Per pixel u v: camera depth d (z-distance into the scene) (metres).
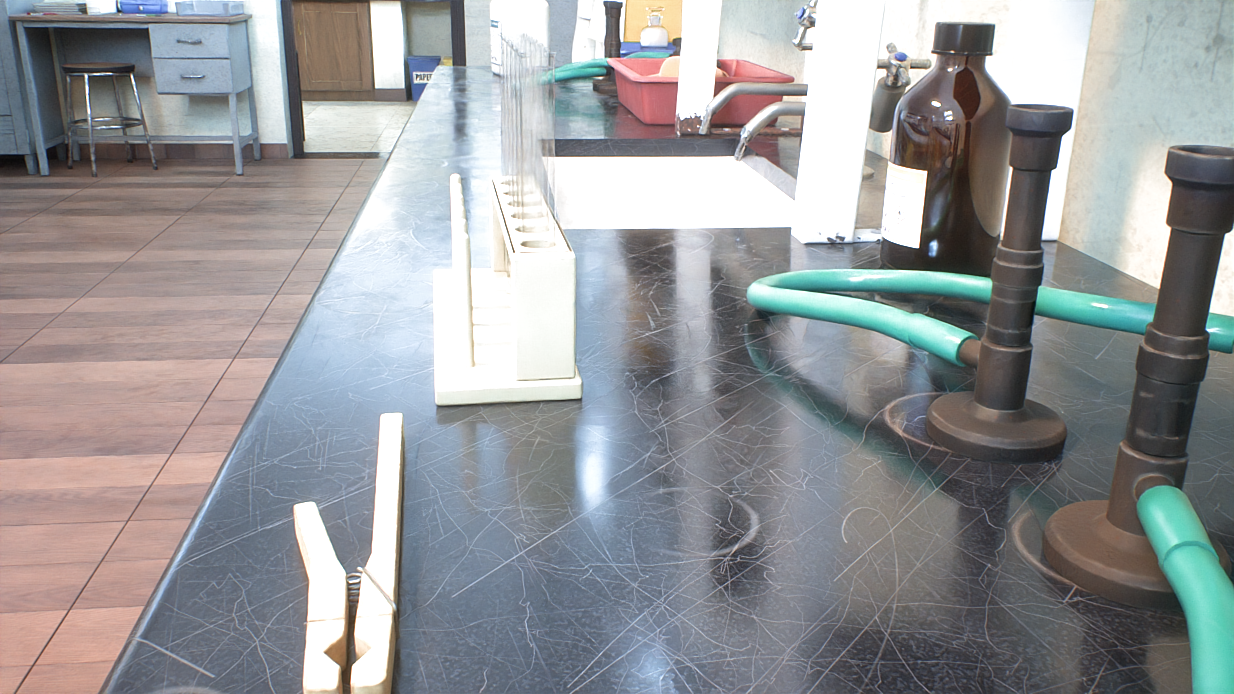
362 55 8.252
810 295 0.571
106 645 1.658
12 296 3.367
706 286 0.701
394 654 0.318
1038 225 0.440
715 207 1.349
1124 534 0.364
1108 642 0.332
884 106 0.984
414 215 0.886
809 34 1.349
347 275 0.711
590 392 0.521
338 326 0.610
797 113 0.988
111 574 1.850
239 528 0.390
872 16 0.763
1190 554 0.306
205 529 0.389
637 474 0.437
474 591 0.353
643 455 0.455
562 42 4.234
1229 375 0.559
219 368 2.800
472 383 0.503
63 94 5.595
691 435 0.475
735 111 1.432
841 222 0.812
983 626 0.339
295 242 4.084
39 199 4.742
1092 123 0.906
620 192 1.329
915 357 0.577
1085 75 0.915
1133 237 0.852
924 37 1.103
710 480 0.433
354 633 0.330
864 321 0.537
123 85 5.615
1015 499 0.422
